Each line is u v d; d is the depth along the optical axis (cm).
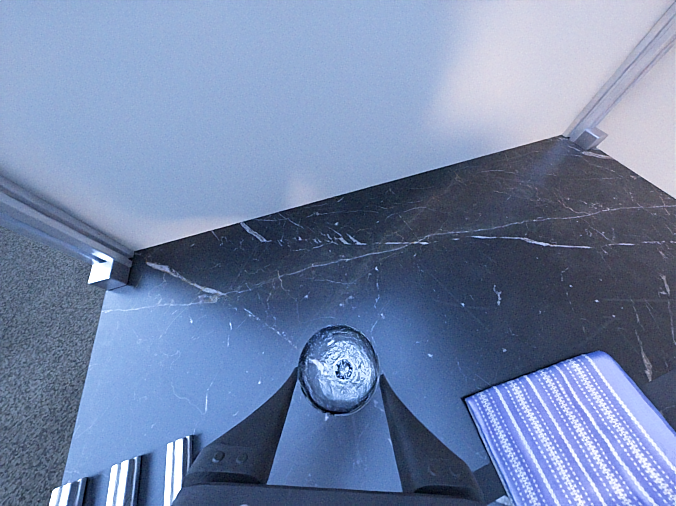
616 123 53.6
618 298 37.7
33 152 27.4
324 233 46.3
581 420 28.5
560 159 56.3
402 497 9.0
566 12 35.0
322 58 29.4
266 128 34.2
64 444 86.6
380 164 48.2
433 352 34.1
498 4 31.0
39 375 99.4
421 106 40.0
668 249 42.2
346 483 26.9
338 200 51.0
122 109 26.9
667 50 43.6
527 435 28.0
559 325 35.7
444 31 31.5
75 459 28.7
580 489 25.3
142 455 28.7
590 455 26.8
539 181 52.5
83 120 26.5
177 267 43.0
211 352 34.9
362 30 28.4
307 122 35.6
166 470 26.4
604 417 28.7
